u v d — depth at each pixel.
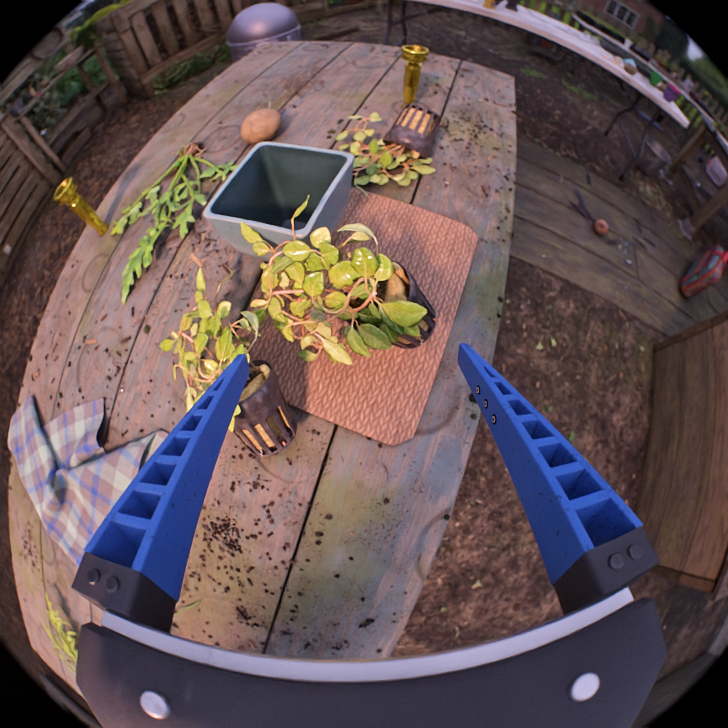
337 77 0.379
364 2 1.932
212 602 0.217
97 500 0.221
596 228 1.204
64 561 0.209
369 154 0.303
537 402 1.043
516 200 1.251
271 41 0.856
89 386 0.262
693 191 1.124
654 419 0.991
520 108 1.474
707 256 1.001
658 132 1.700
